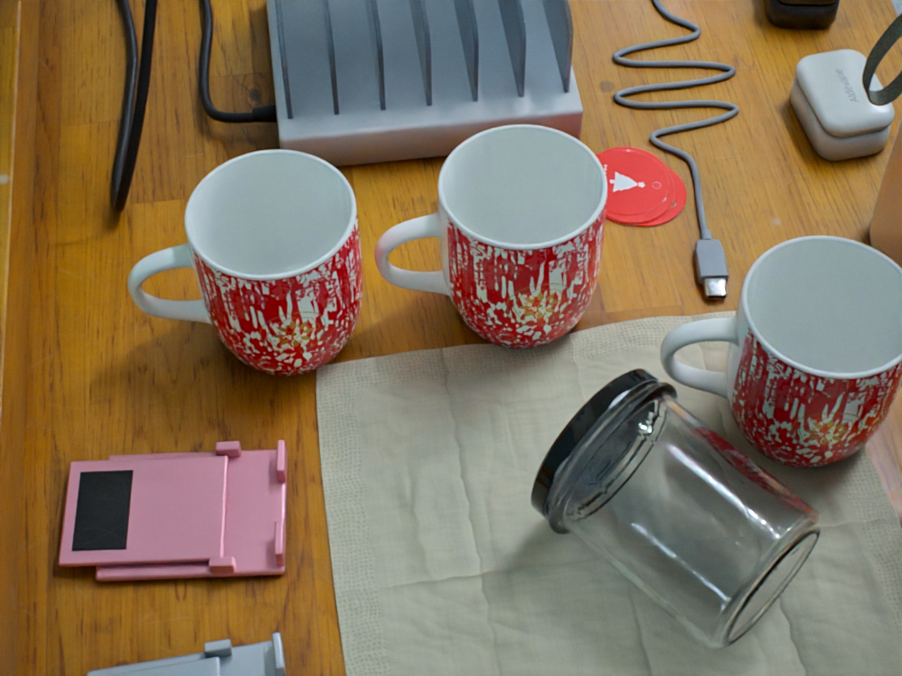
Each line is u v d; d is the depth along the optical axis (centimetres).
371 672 74.2
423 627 75.5
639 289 87.9
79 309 87.1
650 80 97.7
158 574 76.7
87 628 75.6
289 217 85.2
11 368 80.4
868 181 92.7
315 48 95.1
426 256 89.3
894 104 96.4
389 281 83.0
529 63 94.3
